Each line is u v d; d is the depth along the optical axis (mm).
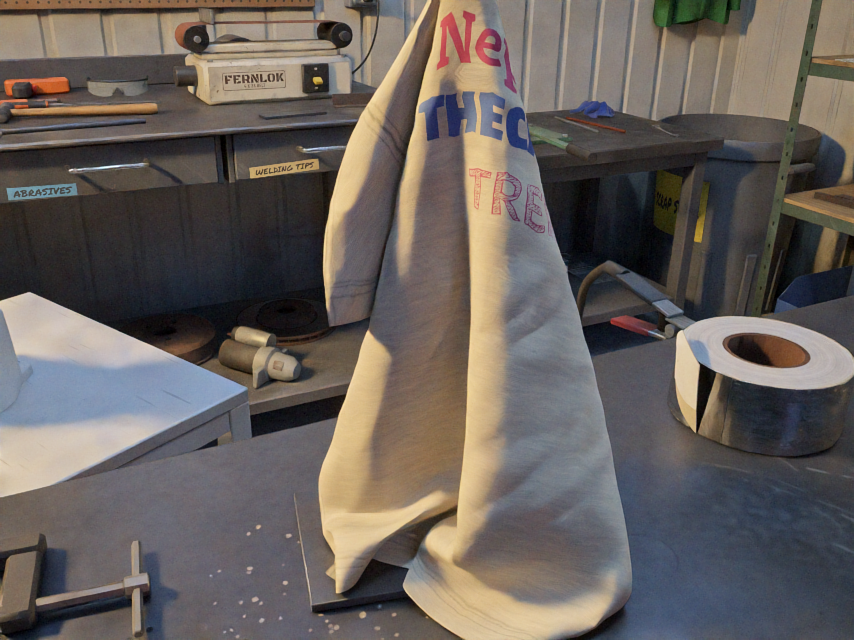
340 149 1810
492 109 407
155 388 850
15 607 449
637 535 536
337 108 1948
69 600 461
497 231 414
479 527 444
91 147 1612
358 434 483
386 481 497
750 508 564
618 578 454
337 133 1836
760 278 2729
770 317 873
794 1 2983
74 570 497
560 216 3152
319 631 455
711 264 2880
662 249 3010
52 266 2363
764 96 3177
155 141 1663
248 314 2435
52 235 2331
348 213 433
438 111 414
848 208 2491
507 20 2737
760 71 3169
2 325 826
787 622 466
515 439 433
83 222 2362
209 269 2583
